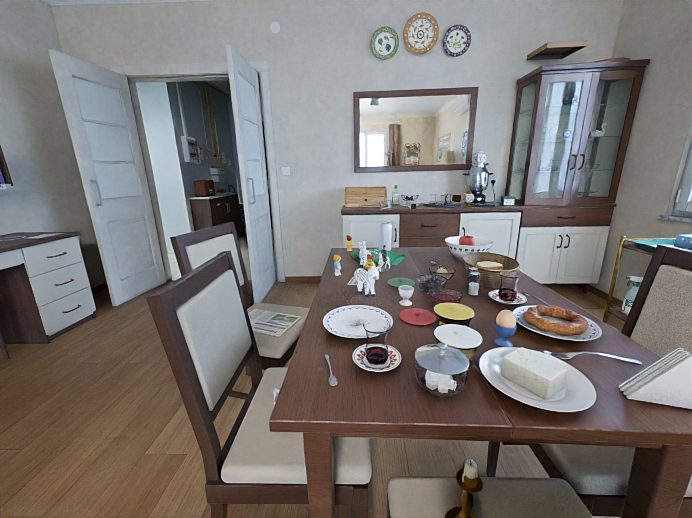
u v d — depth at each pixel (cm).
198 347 76.4
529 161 265.7
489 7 272.0
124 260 299.5
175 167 449.7
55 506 118.0
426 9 274.5
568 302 101.5
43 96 279.9
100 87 275.1
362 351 73.8
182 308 73.1
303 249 337.9
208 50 291.3
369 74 289.8
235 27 285.3
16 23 260.7
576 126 256.3
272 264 334.0
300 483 77.4
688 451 60.5
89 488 124.0
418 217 276.0
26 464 135.5
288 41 286.0
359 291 111.9
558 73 247.4
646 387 57.7
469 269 111.4
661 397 57.4
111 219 284.8
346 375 67.4
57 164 290.8
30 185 267.6
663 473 62.2
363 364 69.0
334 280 126.5
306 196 322.5
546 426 53.4
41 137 277.3
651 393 57.8
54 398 174.3
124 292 299.9
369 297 108.6
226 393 88.9
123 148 298.2
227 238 159.0
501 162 304.6
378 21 278.5
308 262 341.6
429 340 80.5
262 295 297.0
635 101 249.8
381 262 132.6
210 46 290.3
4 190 248.8
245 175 255.2
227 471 77.5
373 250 163.3
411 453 134.5
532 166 265.9
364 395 61.3
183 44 291.1
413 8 274.7
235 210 568.8
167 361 204.8
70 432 151.0
